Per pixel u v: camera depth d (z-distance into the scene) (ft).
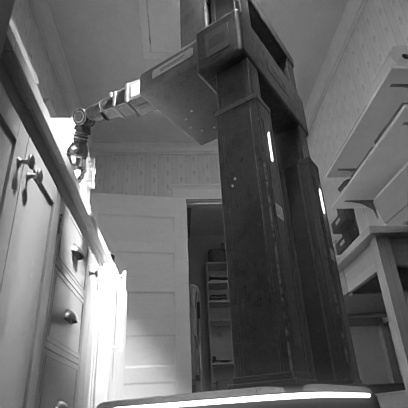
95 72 10.619
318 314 3.489
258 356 2.451
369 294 5.452
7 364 2.722
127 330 10.417
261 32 4.489
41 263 3.432
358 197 8.488
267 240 2.703
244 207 2.907
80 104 11.652
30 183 3.136
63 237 4.011
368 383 7.714
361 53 9.089
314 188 3.951
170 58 4.063
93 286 5.377
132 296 10.875
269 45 4.653
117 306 6.040
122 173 13.079
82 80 10.843
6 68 2.727
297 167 4.136
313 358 3.382
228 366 17.566
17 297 2.911
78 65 10.383
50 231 3.617
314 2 9.135
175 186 12.853
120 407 2.820
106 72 10.639
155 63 10.457
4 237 2.650
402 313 4.208
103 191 12.736
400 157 7.203
